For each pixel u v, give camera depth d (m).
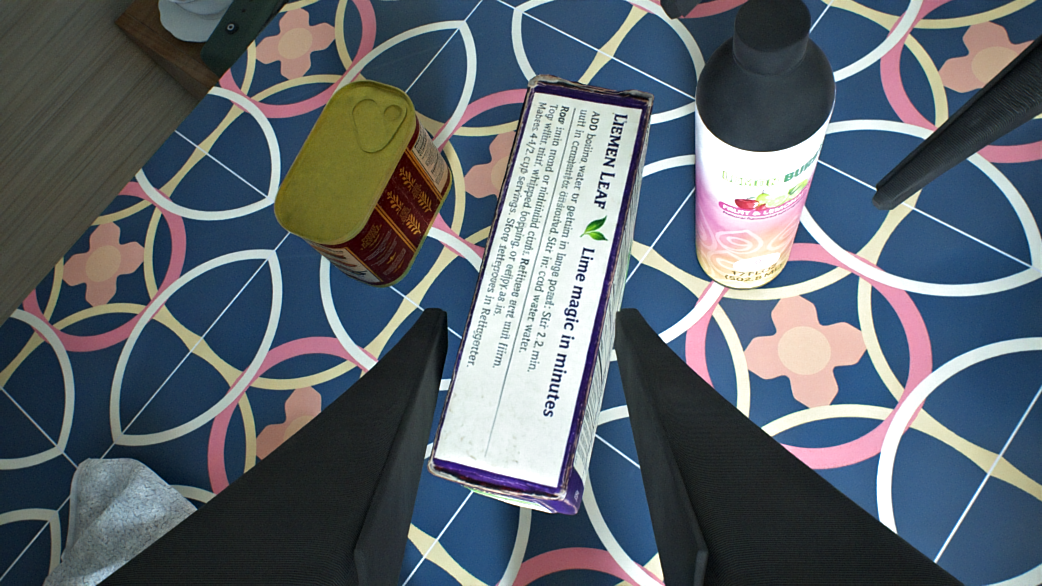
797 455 0.416
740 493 0.093
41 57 0.975
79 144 1.078
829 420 0.419
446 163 0.524
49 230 1.114
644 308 0.461
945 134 0.151
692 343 0.448
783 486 0.095
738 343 0.443
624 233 0.158
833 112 0.478
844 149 0.469
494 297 0.152
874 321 0.431
